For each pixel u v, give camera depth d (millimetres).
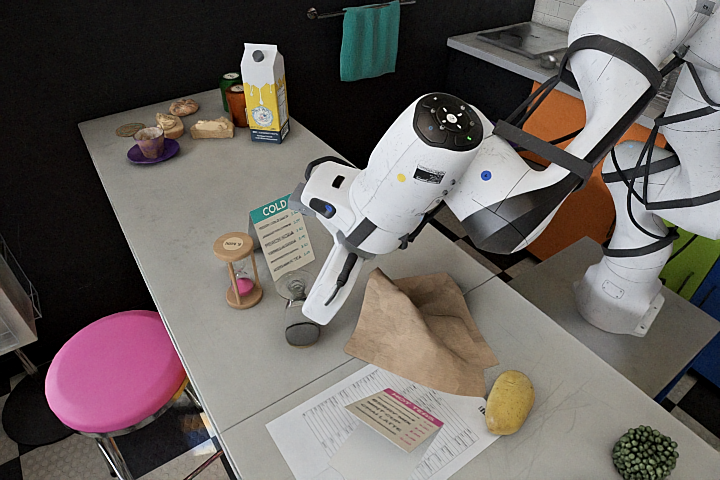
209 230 1000
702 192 711
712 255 1497
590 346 936
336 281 498
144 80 1454
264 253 857
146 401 970
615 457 613
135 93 1460
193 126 1313
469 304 844
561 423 664
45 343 1752
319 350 762
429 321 784
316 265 919
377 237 494
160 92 1505
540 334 791
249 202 1081
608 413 675
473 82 2114
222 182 1146
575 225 1933
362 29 1737
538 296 1044
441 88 2273
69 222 1558
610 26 464
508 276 2204
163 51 1440
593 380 720
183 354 750
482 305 842
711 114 641
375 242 502
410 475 606
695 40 538
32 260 1550
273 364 739
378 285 785
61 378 998
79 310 1766
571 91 1696
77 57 1306
